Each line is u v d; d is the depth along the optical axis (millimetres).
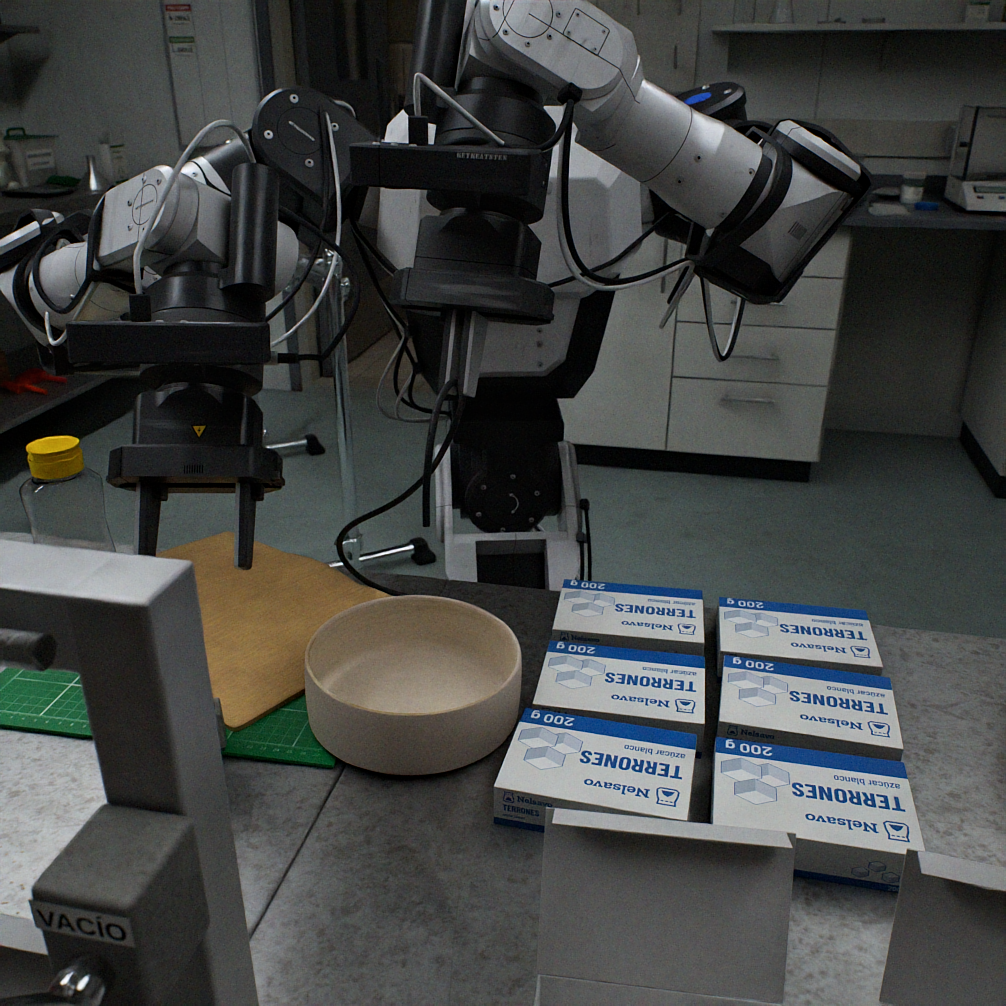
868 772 622
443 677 754
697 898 469
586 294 1000
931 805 638
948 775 665
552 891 479
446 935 542
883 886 570
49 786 653
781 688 706
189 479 683
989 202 2863
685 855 469
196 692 322
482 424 1103
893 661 793
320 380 4373
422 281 694
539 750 641
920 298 3521
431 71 681
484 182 610
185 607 310
